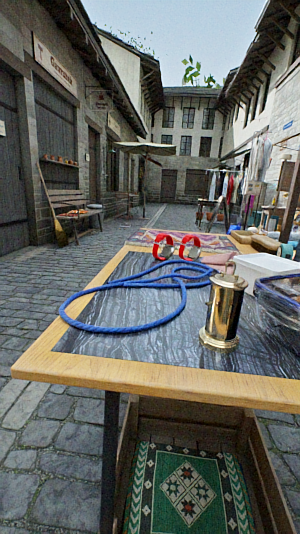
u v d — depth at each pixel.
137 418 0.912
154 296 0.494
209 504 0.737
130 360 0.308
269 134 7.568
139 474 0.805
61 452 0.893
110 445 0.389
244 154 10.255
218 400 0.269
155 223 6.909
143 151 7.830
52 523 0.702
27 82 3.087
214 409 0.892
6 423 0.983
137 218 7.656
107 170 7.333
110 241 4.317
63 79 3.938
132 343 0.341
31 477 0.809
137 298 0.480
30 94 3.169
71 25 3.481
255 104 9.662
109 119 6.607
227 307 0.319
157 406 0.913
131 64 10.301
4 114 2.919
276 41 6.926
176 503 0.734
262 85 8.681
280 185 4.387
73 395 1.135
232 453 0.912
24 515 0.718
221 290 0.317
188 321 0.407
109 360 0.305
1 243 3.061
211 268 0.649
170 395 0.273
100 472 0.836
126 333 0.363
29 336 1.540
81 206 5.231
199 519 0.703
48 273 2.617
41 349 0.317
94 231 4.979
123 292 0.503
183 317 0.419
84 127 5.023
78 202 4.685
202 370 0.298
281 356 0.333
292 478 0.853
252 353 0.336
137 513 0.709
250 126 9.749
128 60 10.268
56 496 0.763
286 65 6.738
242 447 0.898
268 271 0.477
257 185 4.505
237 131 11.934
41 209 3.671
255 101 9.662
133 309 0.436
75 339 0.341
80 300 0.458
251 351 0.340
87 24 3.774
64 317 0.382
